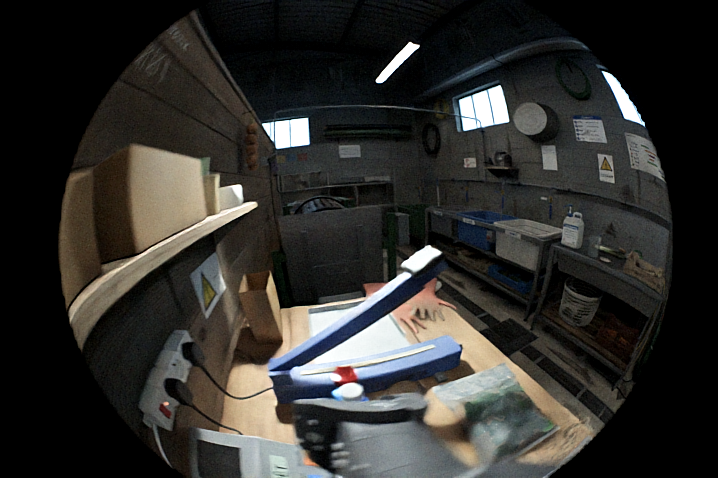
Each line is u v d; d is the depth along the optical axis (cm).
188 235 23.3
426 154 453.5
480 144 293.2
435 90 326.4
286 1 160.4
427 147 429.7
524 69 153.5
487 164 291.6
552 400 28.9
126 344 15.4
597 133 104.3
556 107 142.5
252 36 269.9
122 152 9.6
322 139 427.5
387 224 151.6
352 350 53.9
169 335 29.1
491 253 239.2
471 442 26.9
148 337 22.1
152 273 28.4
